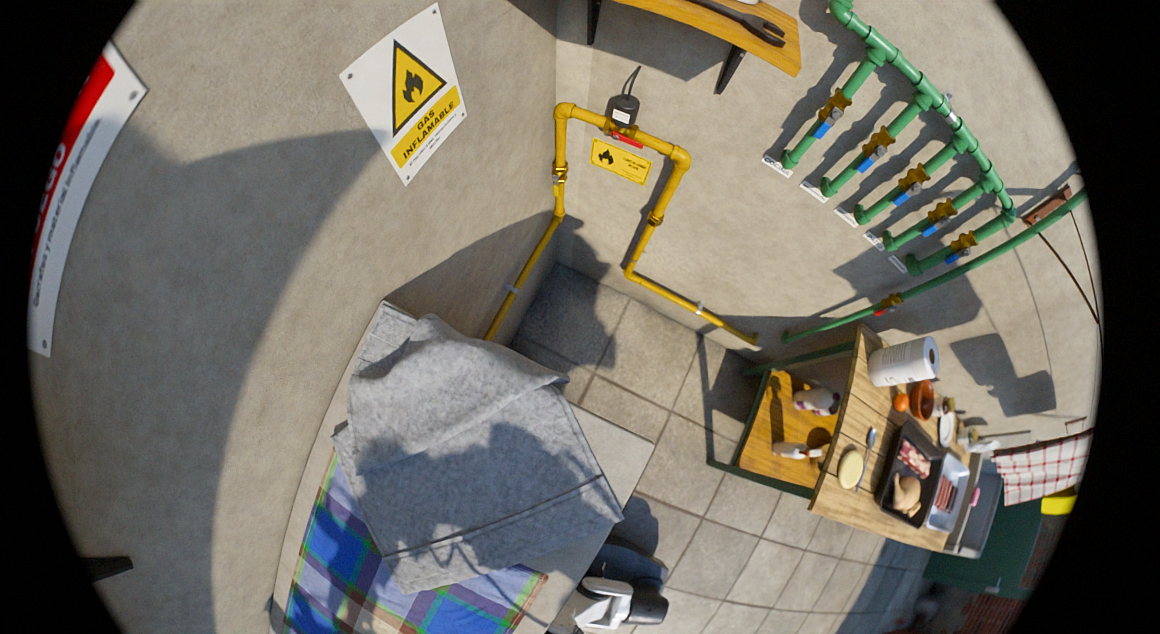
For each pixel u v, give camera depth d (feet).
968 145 0.540
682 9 0.737
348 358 1.470
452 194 1.716
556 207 3.450
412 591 1.179
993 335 1.162
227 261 0.627
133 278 0.298
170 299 0.448
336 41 0.575
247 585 0.860
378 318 1.495
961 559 2.447
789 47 0.729
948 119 0.557
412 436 1.341
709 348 5.036
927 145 0.851
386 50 0.762
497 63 1.356
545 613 1.209
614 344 5.018
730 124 1.713
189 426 0.580
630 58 1.608
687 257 3.408
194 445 0.604
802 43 0.946
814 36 0.865
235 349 0.758
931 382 2.328
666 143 2.017
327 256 1.067
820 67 1.000
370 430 1.346
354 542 1.243
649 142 2.039
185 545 0.480
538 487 1.347
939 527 1.763
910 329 2.066
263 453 1.004
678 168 2.108
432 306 2.144
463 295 2.557
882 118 0.973
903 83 0.702
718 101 1.603
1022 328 0.777
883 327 2.344
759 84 1.335
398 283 1.642
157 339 0.421
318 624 1.069
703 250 3.142
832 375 3.800
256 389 0.904
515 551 1.260
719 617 3.959
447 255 2.016
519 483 1.348
